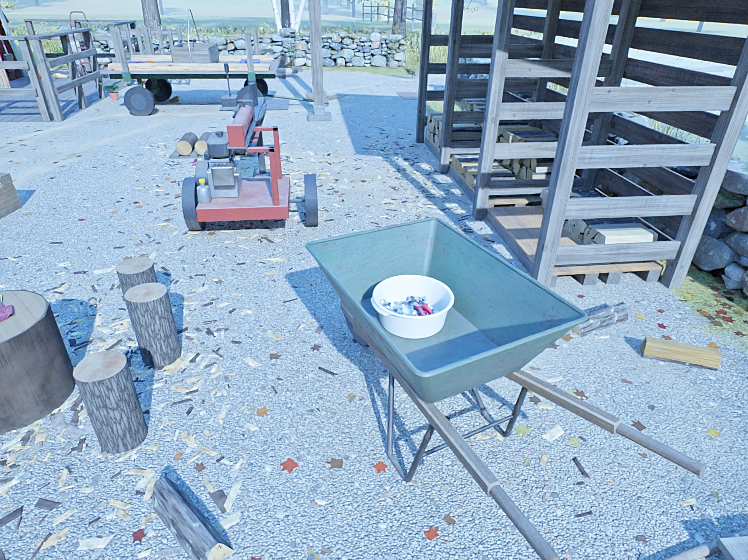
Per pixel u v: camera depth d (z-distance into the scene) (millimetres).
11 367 1942
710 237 3285
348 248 2143
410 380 1620
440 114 5808
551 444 2036
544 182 4012
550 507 1785
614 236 3171
